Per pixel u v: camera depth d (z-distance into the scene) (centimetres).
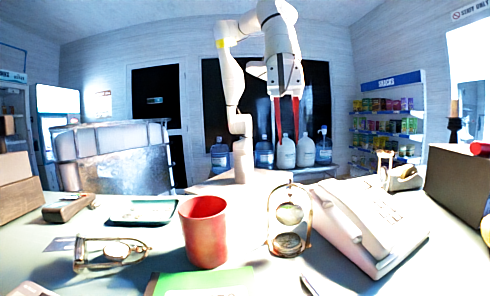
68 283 14.9
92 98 225.4
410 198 35.3
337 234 24.6
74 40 204.8
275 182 81.4
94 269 18.9
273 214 38.9
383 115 203.7
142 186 124.4
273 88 31.3
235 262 24.3
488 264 11.0
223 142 261.3
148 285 17.2
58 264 17.5
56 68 203.3
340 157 277.2
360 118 234.7
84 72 217.2
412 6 124.0
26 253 17.1
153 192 133.3
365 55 225.6
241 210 41.6
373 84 210.4
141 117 239.7
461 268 12.5
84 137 89.5
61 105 177.5
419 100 143.2
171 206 42.6
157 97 238.3
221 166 224.3
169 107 242.2
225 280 19.3
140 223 33.3
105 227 30.9
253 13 39.9
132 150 117.4
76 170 83.7
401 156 154.4
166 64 232.6
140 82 232.4
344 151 276.5
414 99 149.9
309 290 17.7
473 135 327.7
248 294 17.0
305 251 25.5
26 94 120.6
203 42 232.9
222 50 61.2
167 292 16.6
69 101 192.8
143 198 48.0
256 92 255.9
